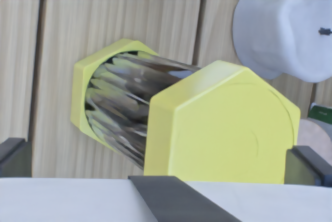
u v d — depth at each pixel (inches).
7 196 4.29
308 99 19.18
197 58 17.19
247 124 10.61
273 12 15.27
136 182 4.63
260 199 4.35
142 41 16.15
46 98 15.27
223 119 10.35
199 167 10.34
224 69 10.59
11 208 3.94
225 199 4.27
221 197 4.33
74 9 15.12
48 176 15.73
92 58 15.04
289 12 15.01
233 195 4.44
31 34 14.76
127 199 4.15
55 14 14.93
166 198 3.72
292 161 7.23
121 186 4.65
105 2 15.45
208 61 17.21
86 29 15.37
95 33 15.50
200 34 17.08
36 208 3.92
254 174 10.91
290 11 15.02
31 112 15.96
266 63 16.41
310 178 6.36
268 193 4.61
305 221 3.85
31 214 3.78
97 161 16.28
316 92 19.36
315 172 6.37
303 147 7.38
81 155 16.03
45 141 15.50
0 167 6.18
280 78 18.50
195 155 10.25
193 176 10.32
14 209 3.92
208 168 10.43
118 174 16.65
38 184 4.74
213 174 10.50
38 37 15.56
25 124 15.17
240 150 10.68
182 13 16.51
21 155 7.00
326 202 4.46
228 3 17.11
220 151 10.49
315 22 15.42
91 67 14.58
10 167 6.49
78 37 15.32
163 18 16.29
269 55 15.82
